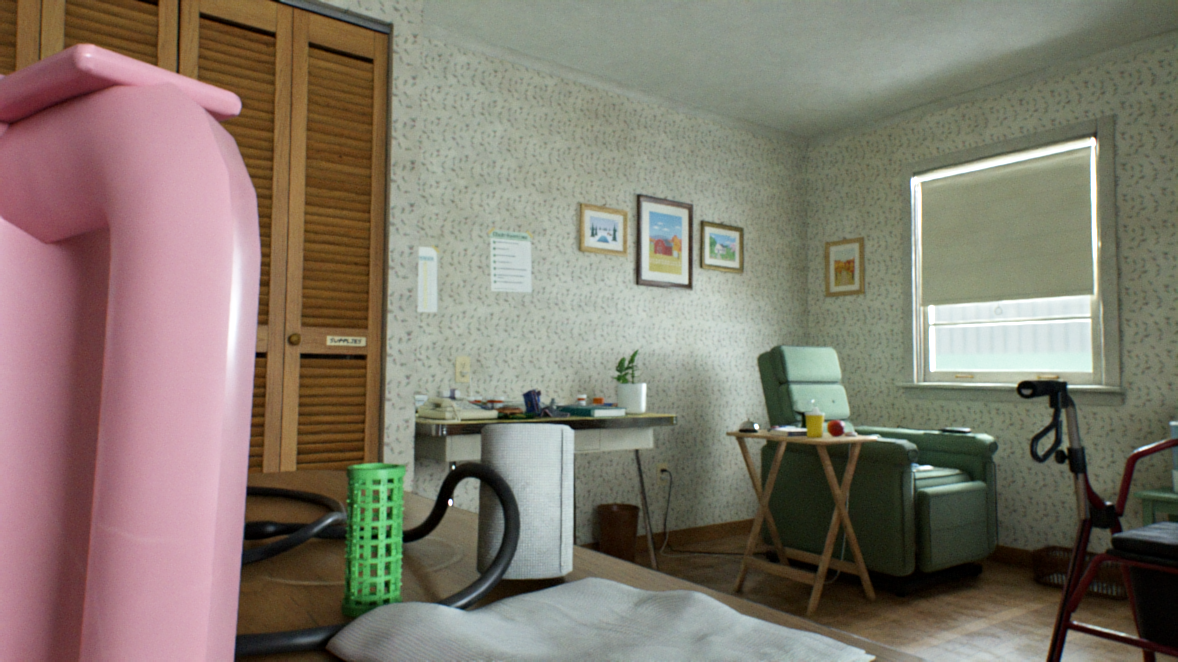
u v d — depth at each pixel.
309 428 2.290
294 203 2.286
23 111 0.113
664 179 4.110
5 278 0.119
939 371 4.140
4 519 0.119
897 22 3.241
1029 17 3.205
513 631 0.292
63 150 0.105
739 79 3.856
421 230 3.251
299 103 2.309
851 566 3.138
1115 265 3.469
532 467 0.379
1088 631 1.651
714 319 4.295
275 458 2.224
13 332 0.120
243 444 0.099
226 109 0.112
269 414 2.219
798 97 4.101
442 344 3.287
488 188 3.456
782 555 3.410
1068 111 3.667
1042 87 3.764
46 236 0.120
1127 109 3.479
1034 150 3.762
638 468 3.102
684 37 3.384
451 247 3.332
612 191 3.890
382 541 0.332
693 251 4.219
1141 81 3.443
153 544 0.090
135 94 0.100
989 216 3.940
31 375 0.122
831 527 3.015
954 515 3.282
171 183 0.093
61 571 0.126
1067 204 3.656
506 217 3.506
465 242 3.374
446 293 3.308
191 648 0.092
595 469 3.750
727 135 4.422
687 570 3.534
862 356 4.477
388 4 2.461
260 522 0.474
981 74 3.794
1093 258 3.556
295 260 2.281
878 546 3.168
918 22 3.242
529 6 3.114
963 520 3.323
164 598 0.091
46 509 0.124
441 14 3.194
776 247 4.643
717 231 4.329
